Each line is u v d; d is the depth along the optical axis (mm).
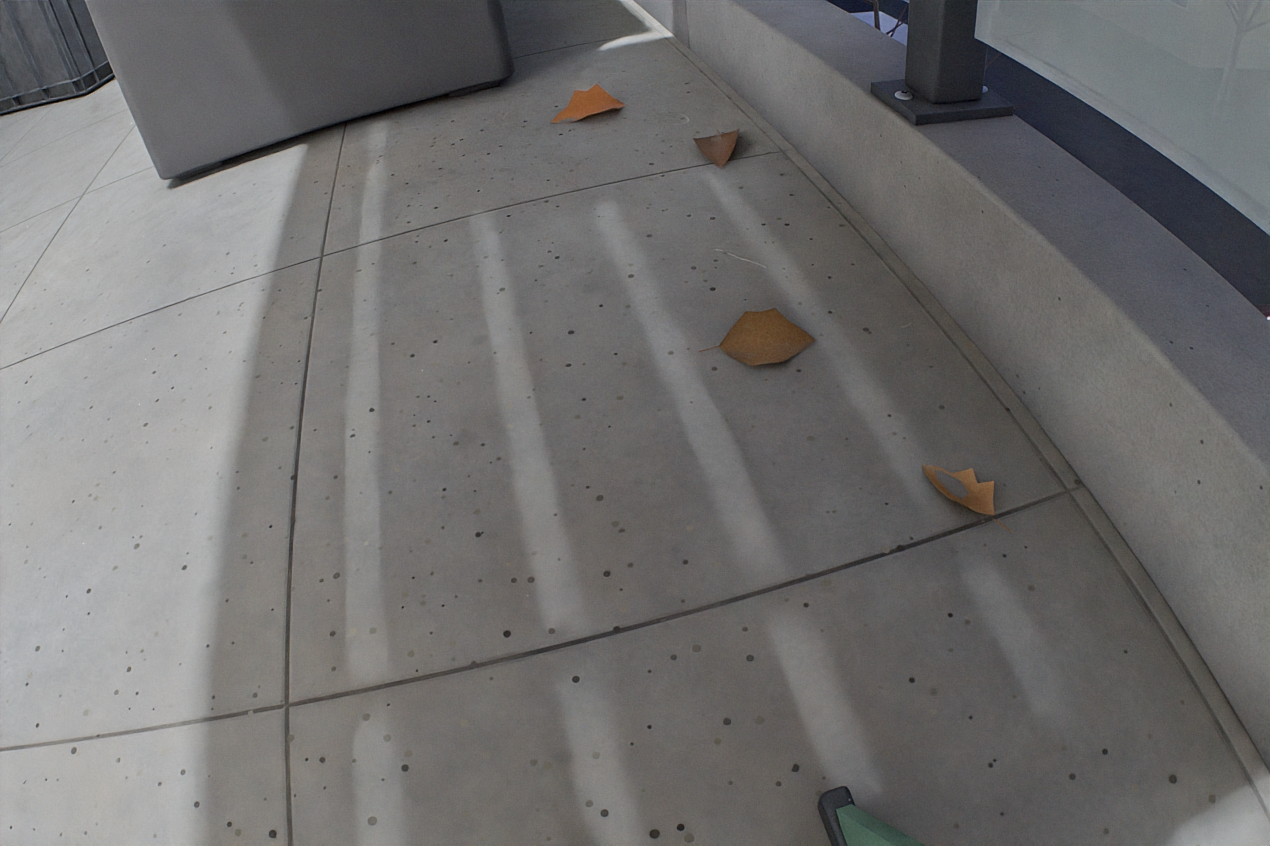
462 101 801
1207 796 239
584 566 364
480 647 339
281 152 784
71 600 378
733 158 628
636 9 987
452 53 758
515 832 279
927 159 426
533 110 751
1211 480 261
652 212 578
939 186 423
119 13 613
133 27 629
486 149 697
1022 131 426
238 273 603
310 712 322
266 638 352
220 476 434
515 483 405
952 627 317
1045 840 245
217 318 559
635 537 373
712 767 290
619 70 810
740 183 597
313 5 678
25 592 385
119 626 363
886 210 500
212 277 607
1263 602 238
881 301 476
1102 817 246
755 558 356
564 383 454
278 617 360
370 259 583
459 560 374
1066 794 256
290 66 717
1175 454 282
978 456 381
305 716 321
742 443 406
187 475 439
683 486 391
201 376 508
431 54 752
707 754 294
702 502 383
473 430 436
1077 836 243
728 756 292
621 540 372
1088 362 331
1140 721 270
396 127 775
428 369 478
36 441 487
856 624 326
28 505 439
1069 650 299
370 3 694
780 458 396
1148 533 309
